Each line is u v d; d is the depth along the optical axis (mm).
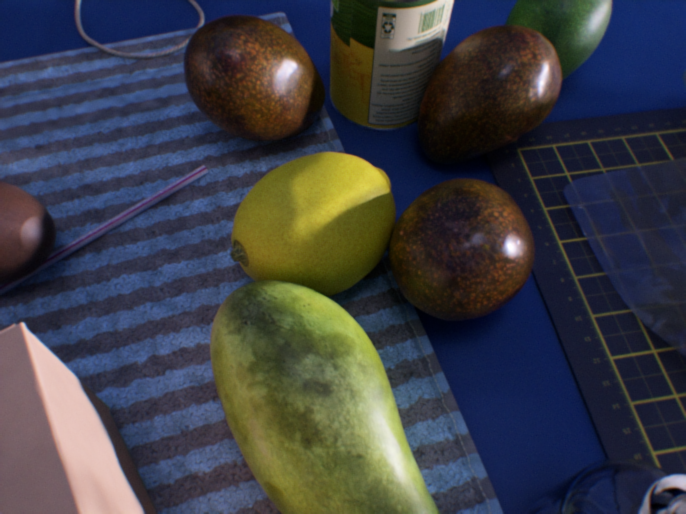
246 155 375
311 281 275
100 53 427
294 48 330
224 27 317
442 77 342
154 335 306
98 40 441
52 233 297
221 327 252
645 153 383
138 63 421
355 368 240
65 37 442
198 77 321
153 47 431
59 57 424
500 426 287
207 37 316
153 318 312
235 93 316
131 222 345
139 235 340
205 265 330
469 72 329
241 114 325
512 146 385
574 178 371
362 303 318
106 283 323
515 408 292
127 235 340
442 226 258
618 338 311
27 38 441
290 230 266
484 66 325
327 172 280
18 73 414
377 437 232
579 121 398
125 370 296
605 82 423
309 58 347
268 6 466
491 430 286
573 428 287
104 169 367
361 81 362
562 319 317
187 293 320
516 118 331
